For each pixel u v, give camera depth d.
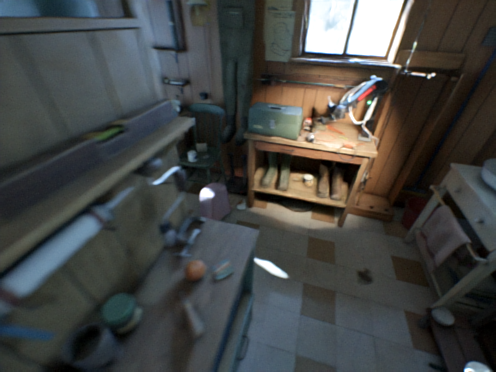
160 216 0.769
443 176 2.036
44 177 0.357
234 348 0.990
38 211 0.344
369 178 2.164
